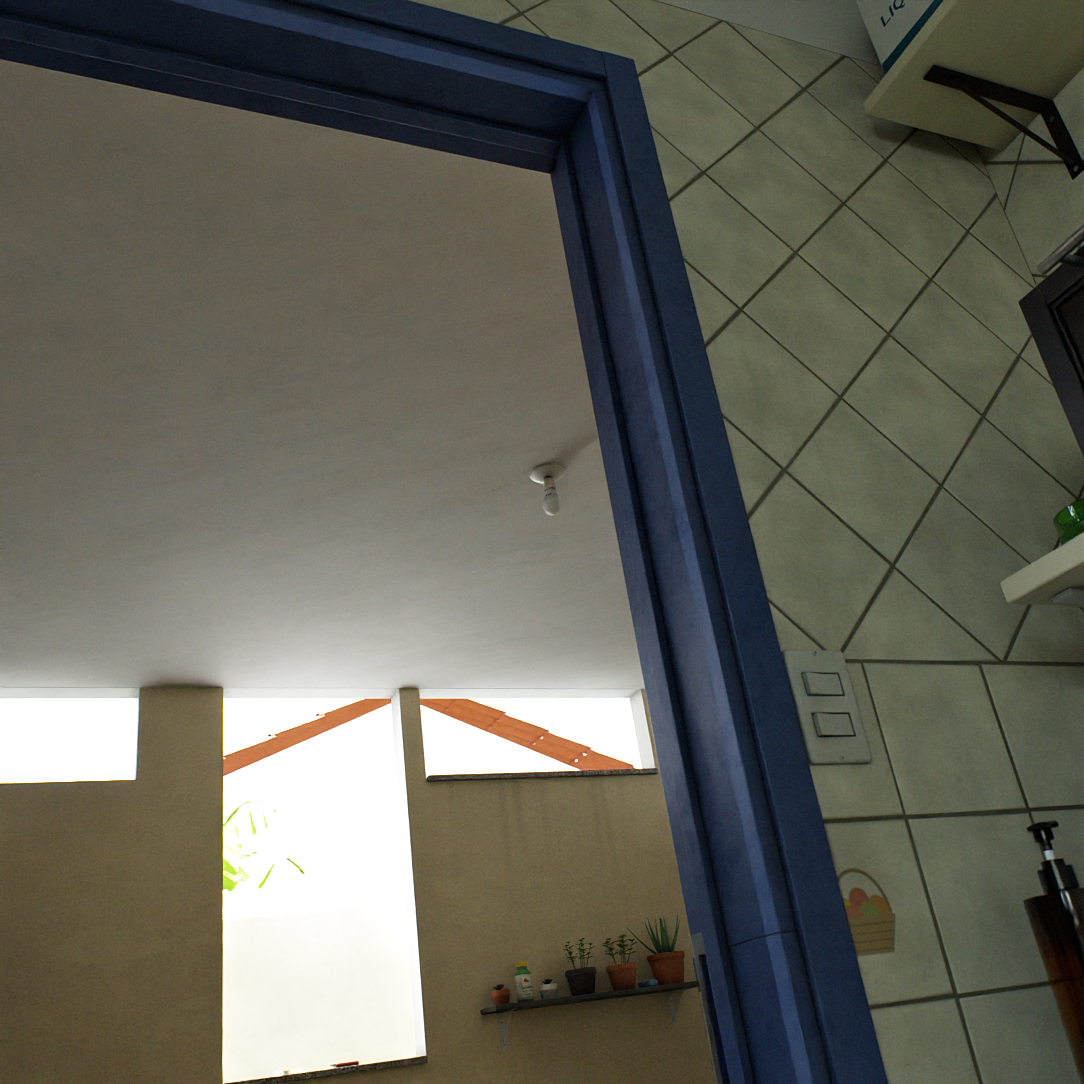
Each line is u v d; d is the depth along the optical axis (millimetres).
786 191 1448
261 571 3741
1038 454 1385
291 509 3380
